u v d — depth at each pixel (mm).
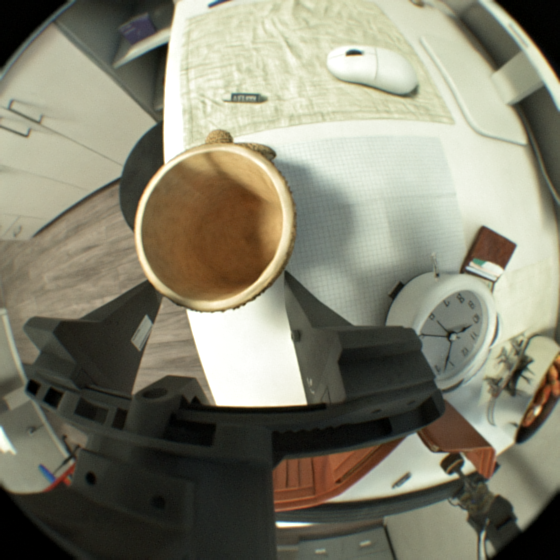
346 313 202
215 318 208
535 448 160
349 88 178
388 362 53
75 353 54
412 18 150
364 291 199
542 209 174
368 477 224
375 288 199
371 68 146
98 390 56
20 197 499
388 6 149
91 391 54
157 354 1008
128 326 88
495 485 230
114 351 77
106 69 272
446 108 172
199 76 182
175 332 990
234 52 176
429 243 192
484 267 178
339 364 53
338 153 188
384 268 197
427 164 184
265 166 92
